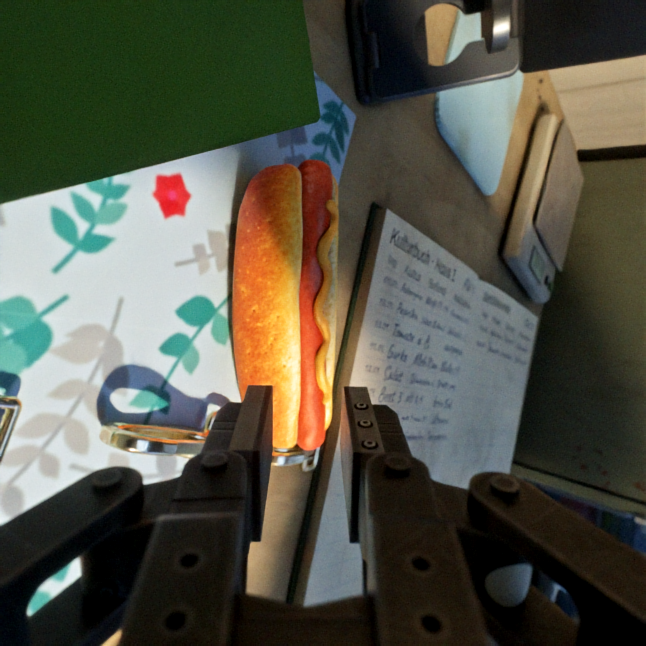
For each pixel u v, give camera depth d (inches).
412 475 3.79
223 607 2.40
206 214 9.99
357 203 14.00
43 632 3.41
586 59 10.88
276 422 10.16
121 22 4.22
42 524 3.23
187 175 9.55
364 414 4.80
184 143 4.80
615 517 221.69
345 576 14.99
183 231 9.63
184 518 2.99
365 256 14.42
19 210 7.43
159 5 4.46
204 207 9.94
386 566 2.65
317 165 9.61
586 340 29.47
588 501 41.60
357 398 5.14
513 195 23.36
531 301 27.53
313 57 11.91
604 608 2.82
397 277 15.25
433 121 16.72
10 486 7.83
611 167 31.03
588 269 30.33
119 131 4.30
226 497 3.49
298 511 13.64
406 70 12.62
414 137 15.92
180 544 2.78
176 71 4.65
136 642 2.23
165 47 4.54
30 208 7.54
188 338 10.03
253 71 5.35
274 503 12.82
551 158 23.03
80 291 8.25
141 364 9.29
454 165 18.32
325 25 12.09
